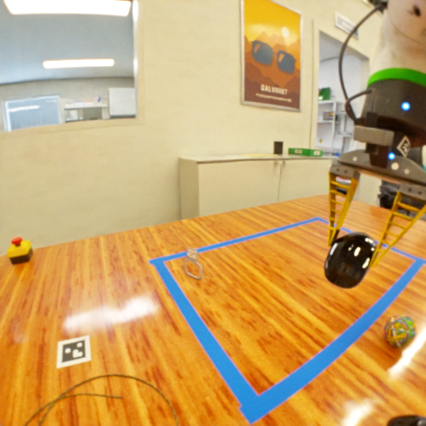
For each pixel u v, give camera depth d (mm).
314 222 992
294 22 1479
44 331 401
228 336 423
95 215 1318
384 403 256
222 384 324
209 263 685
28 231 1144
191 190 1340
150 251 756
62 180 1164
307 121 1870
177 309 497
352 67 2846
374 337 382
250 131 1637
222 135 1545
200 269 586
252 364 359
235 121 1555
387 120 223
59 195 1180
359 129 210
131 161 1322
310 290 547
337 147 3476
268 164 1417
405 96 199
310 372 333
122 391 304
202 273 635
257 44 1415
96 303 502
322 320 446
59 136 1083
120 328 434
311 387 306
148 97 1241
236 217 1060
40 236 1187
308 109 1834
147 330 434
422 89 190
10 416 230
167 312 487
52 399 271
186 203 1451
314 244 788
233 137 1589
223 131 1539
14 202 1062
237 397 301
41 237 1192
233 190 1355
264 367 352
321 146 3762
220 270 649
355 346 370
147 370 346
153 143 1349
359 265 263
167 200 1513
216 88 1411
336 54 2909
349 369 326
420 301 456
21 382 286
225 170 1287
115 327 436
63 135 1092
